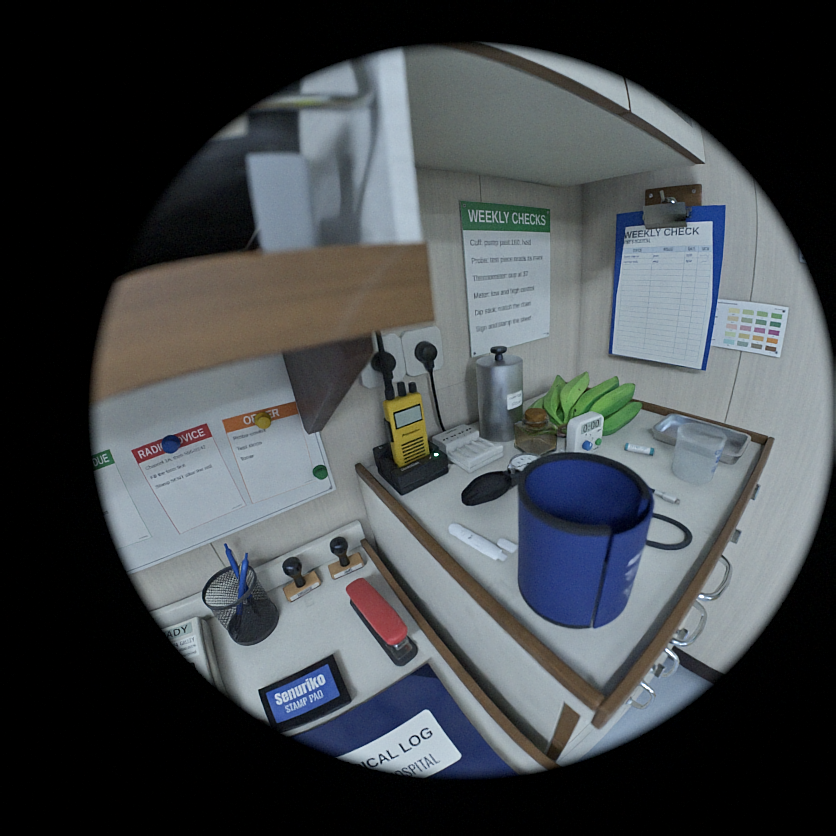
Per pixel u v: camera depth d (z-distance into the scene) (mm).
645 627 284
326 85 177
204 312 121
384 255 161
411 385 499
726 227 547
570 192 731
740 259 548
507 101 296
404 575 545
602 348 859
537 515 262
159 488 394
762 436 538
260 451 472
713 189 537
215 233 258
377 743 298
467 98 285
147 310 107
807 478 547
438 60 210
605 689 238
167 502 404
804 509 560
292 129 126
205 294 119
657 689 863
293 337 146
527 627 301
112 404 334
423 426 526
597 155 476
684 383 716
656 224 613
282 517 527
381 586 524
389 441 523
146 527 390
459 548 403
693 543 368
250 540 501
